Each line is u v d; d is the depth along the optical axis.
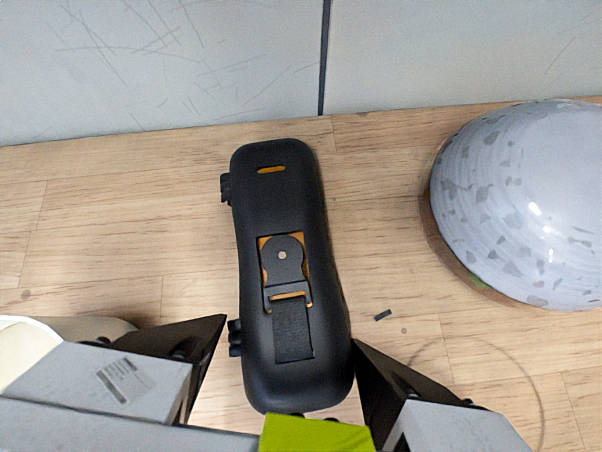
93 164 0.207
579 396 0.153
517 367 0.158
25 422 0.054
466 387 0.155
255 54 0.173
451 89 0.220
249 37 0.161
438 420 0.085
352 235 0.186
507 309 0.169
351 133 0.213
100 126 0.222
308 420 0.063
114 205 0.196
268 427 0.059
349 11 0.151
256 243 0.151
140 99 0.199
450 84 0.214
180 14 0.144
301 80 0.197
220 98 0.207
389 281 0.176
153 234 0.188
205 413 0.153
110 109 0.205
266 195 0.159
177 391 0.072
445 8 0.154
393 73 0.199
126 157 0.209
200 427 0.078
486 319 0.167
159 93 0.195
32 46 0.151
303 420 0.062
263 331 0.132
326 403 0.125
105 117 0.213
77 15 0.138
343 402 0.154
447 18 0.160
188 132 0.216
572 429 0.147
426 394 0.101
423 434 0.079
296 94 0.210
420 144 0.209
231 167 0.171
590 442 0.145
